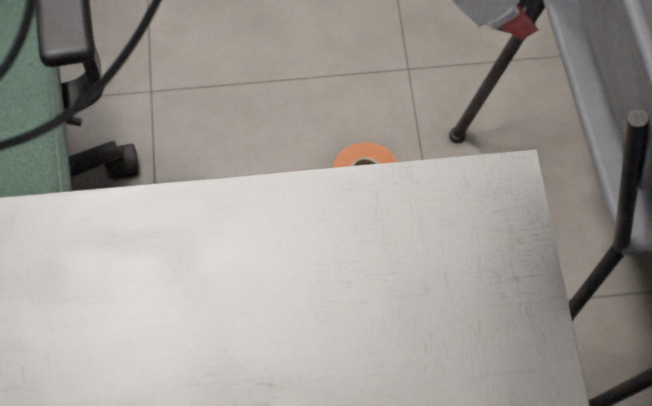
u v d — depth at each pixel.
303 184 1.053
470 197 1.047
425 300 1.003
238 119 1.929
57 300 1.005
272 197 1.048
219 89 1.955
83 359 0.981
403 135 1.914
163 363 0.979
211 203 1.045
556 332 0.990
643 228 1.349
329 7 2.028
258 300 1.004
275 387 0.970
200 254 1.023
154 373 0.975
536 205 1.043
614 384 1.726
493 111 1.934
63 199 1.048
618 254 1.356
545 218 1.037
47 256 1.023
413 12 2.023
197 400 0.965
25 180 1.366
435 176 1.056
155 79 1.964
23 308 1.001
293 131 1.919
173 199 1.047
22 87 1.419
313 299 1.004
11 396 0.967
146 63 1.978
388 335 0.989
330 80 1.962
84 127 1.923
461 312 0.998
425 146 1.905
